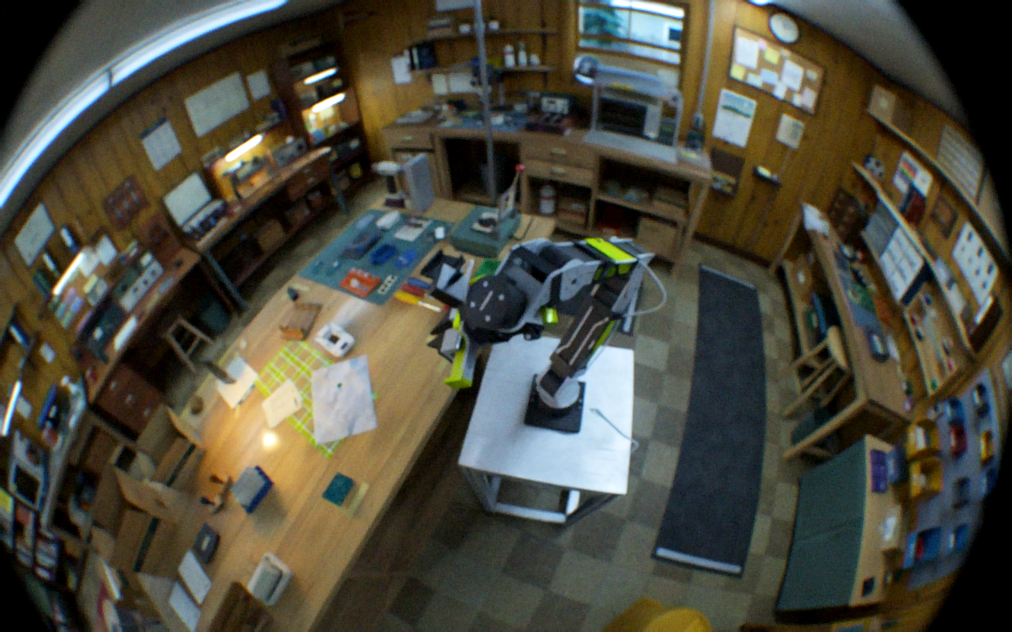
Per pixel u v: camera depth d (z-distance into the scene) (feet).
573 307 7.229
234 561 1.903
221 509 2.199
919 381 1.972
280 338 3.431
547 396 2.482
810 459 4.351
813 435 3.792
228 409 2.878
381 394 2.914
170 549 1.825
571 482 2.327
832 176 4.557
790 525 3.713
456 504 4.940
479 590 4.060
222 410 2.872
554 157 6.700
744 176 6.337
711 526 4.148
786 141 4.791
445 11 6.224
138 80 2.618
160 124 4.537
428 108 8.873
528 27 6.000
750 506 4.174
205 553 1.857
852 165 3.887
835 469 3.103
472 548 4.485
